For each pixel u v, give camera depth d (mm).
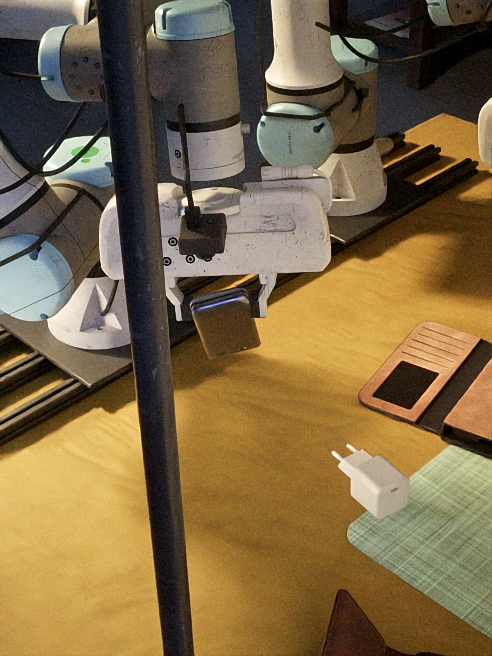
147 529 1002
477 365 1185
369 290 1319
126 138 433
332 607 922
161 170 3487
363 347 1224
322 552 973
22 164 1005
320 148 1239
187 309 974
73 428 1122
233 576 953
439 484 1038
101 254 946
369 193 1410
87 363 1168
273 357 1213
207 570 959
